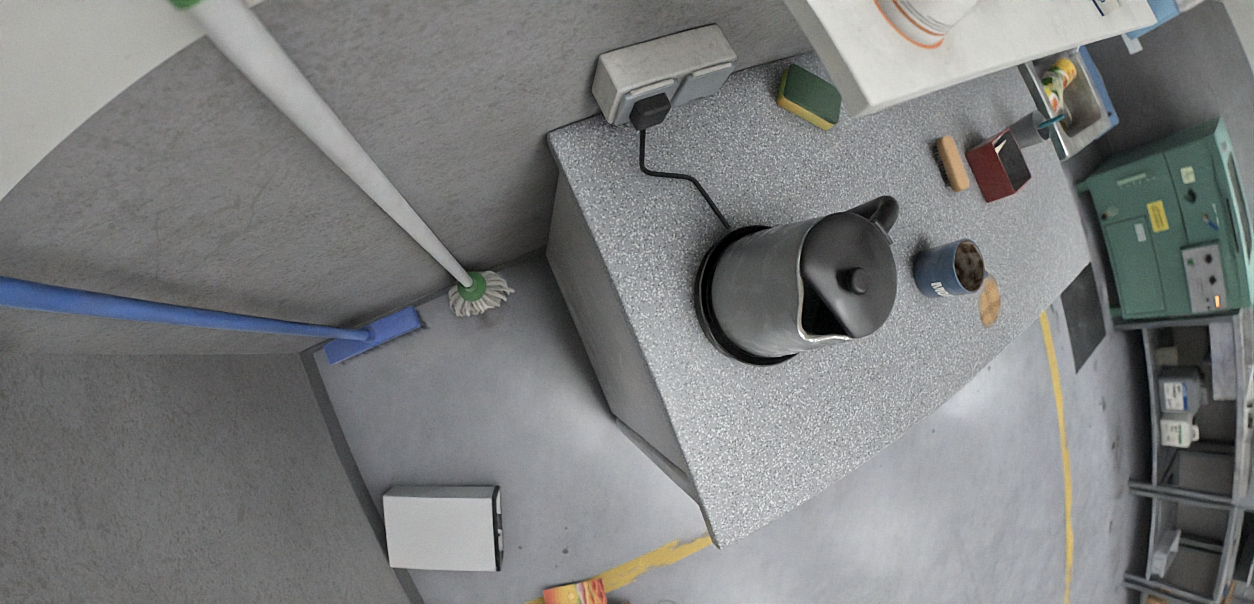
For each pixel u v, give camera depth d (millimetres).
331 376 1470
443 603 1416
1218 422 1016
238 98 300
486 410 1479
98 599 386
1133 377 1599
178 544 592
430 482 1453
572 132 629
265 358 1162
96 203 298
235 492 811
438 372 1484
